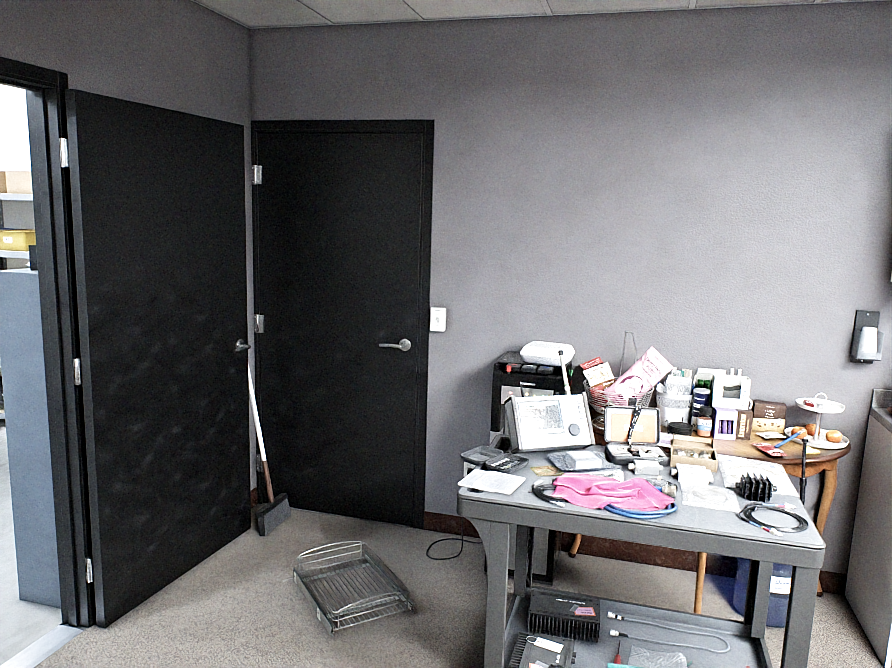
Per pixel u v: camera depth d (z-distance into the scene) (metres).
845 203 2.928
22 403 2.756
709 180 3.057
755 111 2.966
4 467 4.366
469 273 3.415
